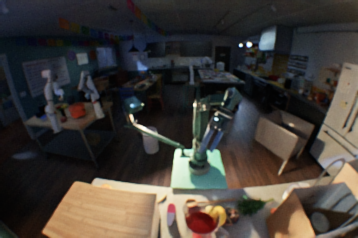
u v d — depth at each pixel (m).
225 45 6.413
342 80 1.257
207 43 6.189
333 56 1.796
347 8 0.893
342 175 0.406
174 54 6.838
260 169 1.874
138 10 1.983
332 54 1.812
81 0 1.427
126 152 2.318
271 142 1.805
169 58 6.952
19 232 0.763
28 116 2.363
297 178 1.608
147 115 3.693
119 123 3.297
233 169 1.929
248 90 5.086
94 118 1.843
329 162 1.462
